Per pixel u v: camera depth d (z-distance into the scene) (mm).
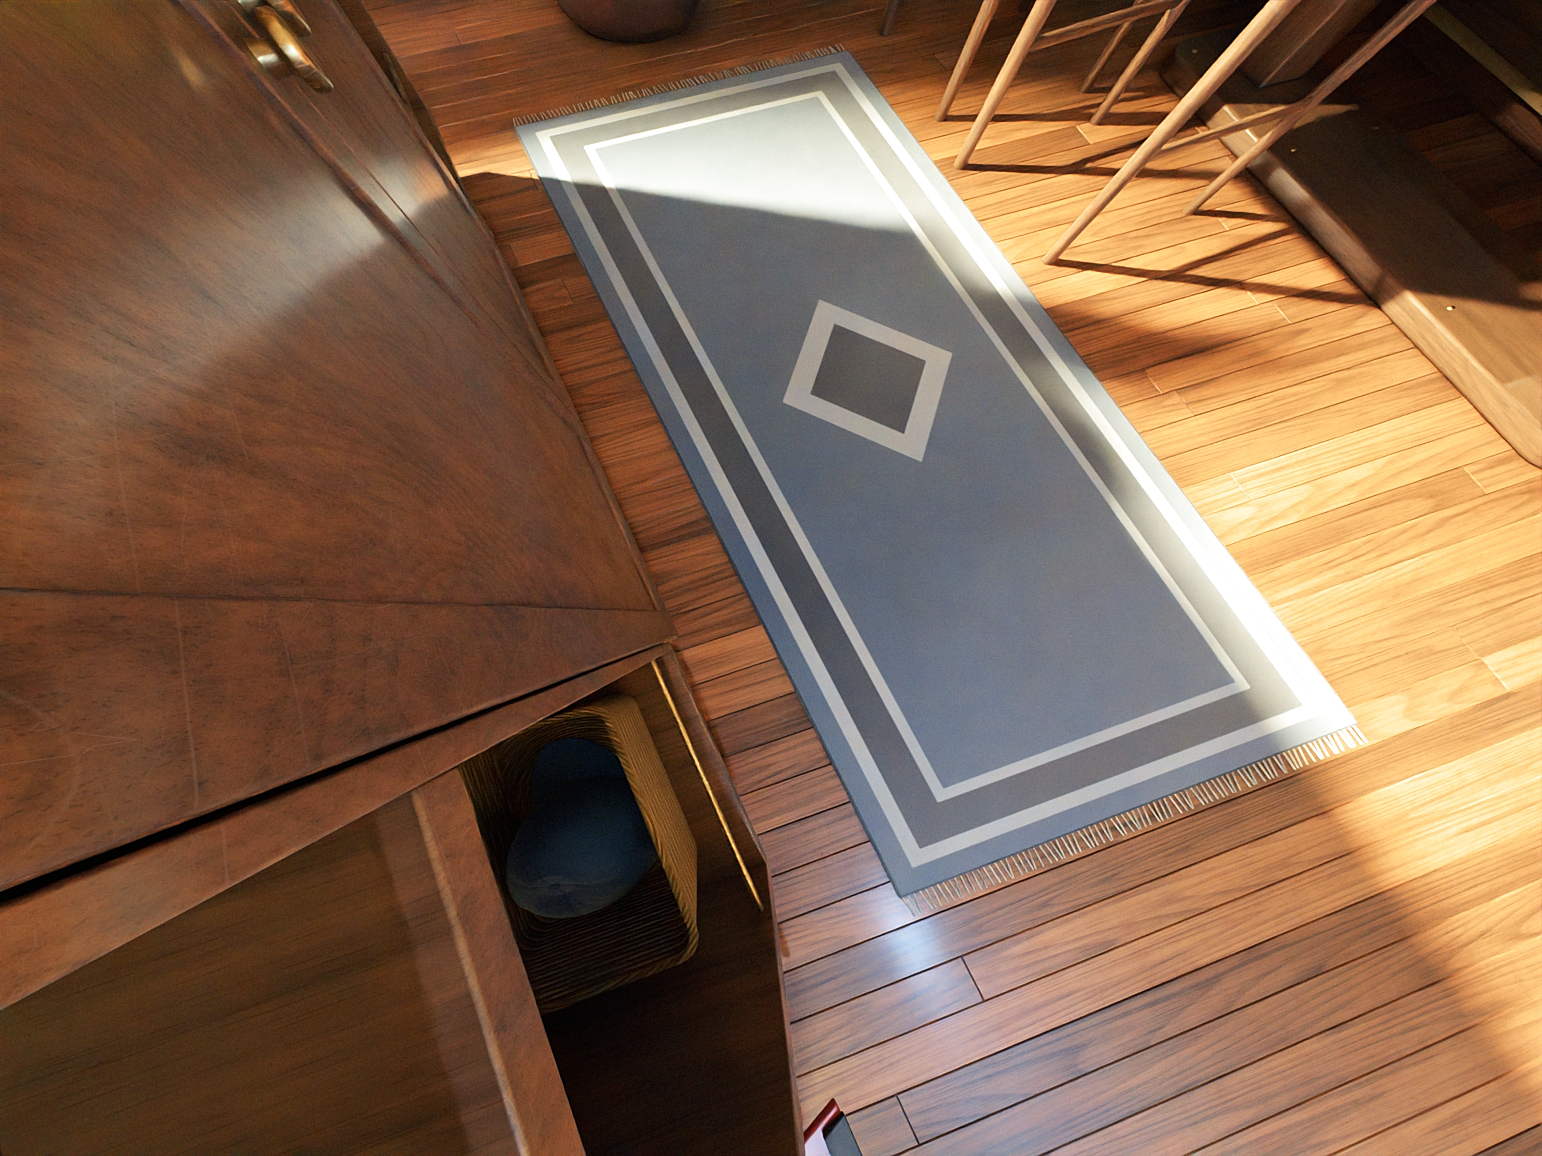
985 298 696
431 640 110
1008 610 587
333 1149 90
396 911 99
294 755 68
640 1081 260
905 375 665
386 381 157
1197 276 715
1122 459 636
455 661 115
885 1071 481
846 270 707
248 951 97
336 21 337
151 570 66
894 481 627
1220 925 513
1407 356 683
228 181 126
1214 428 654
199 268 101
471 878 108
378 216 223
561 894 344
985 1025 491
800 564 600
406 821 103
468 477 184
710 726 559
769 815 537
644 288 697
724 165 753
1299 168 721
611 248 714
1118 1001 498
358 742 79
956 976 501
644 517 620
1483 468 642
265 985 96
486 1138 90
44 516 58
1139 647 577
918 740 551
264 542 85
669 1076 258
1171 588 595
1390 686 574
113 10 114
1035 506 620
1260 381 672
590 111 779
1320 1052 487
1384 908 518
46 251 73
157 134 108
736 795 454
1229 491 633
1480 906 519
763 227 725
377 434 137
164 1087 92
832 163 755
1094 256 723
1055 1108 475
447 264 295
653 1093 251
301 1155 89
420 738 111
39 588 54
